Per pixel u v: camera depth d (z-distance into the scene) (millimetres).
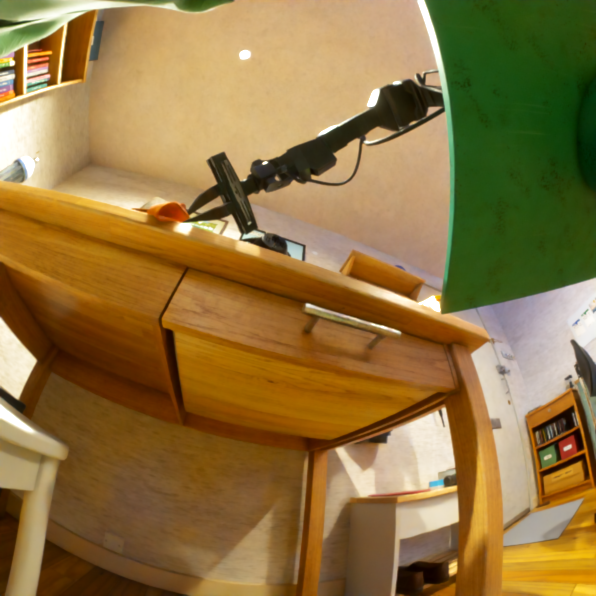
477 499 205
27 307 480
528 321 1818
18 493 300
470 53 81
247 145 1555
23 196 225
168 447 694
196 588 370
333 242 1911
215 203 1740
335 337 316
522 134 108
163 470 636
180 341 291
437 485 665
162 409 702
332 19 868
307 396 380
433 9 65
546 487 790
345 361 296
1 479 69
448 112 121
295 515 665
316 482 682
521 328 1889
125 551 384
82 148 1418
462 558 156
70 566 208
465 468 254
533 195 140
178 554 452
